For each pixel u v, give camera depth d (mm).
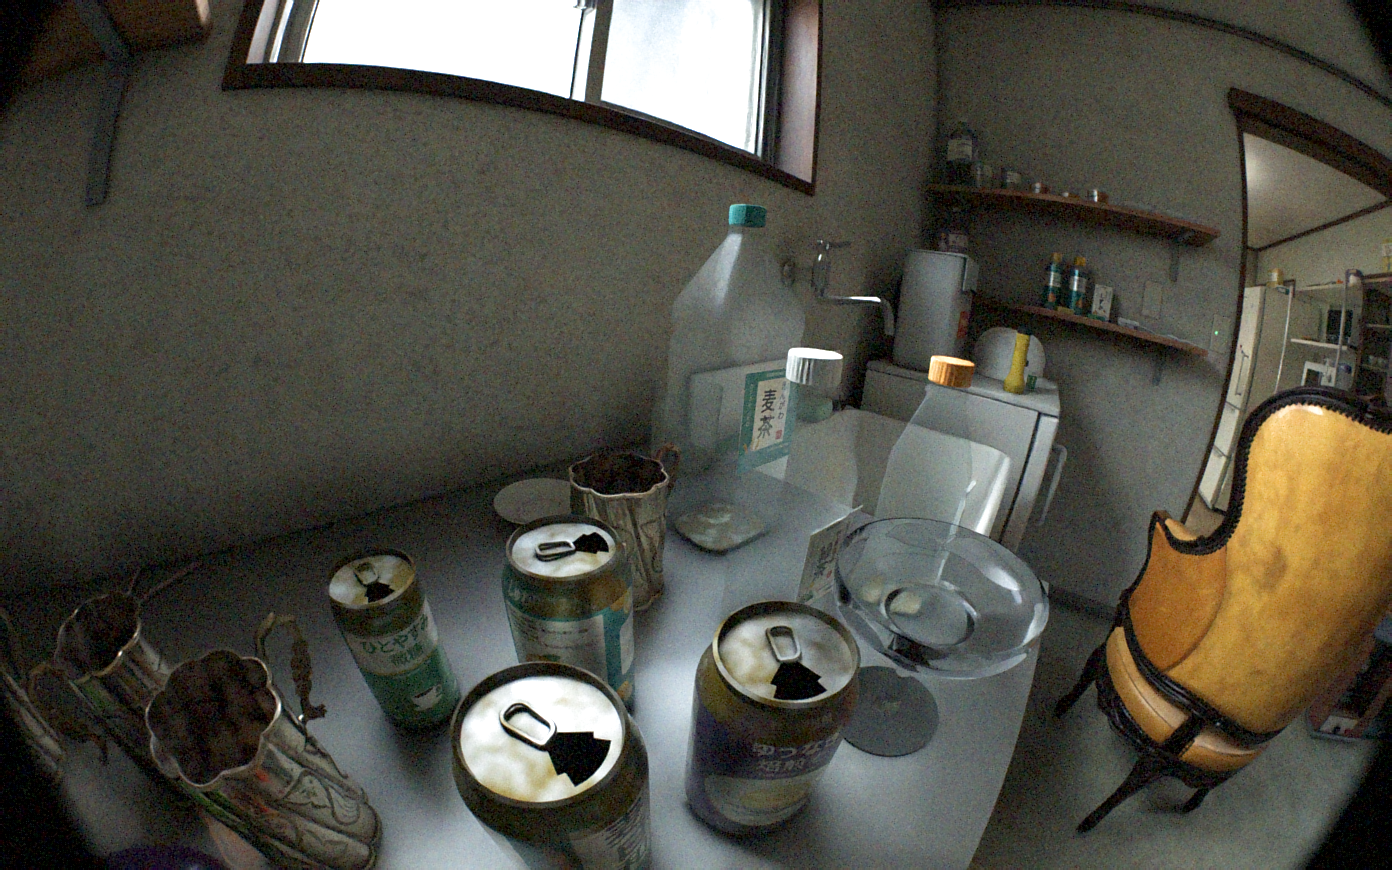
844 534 266
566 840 81
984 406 924
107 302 139
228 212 220
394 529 365
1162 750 372
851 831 150
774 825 144
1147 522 1056
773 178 724
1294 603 202
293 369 304
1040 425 836
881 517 1000
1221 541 379
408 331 385
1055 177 1134
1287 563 232
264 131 220
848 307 1076
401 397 395
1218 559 376
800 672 185
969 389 943
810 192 815
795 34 752
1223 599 348
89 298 120
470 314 431
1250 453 336
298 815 72
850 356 1151
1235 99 501
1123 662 571
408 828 120
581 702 119
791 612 169
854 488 1047
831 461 993
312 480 334
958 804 153
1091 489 1215
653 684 249
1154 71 729
